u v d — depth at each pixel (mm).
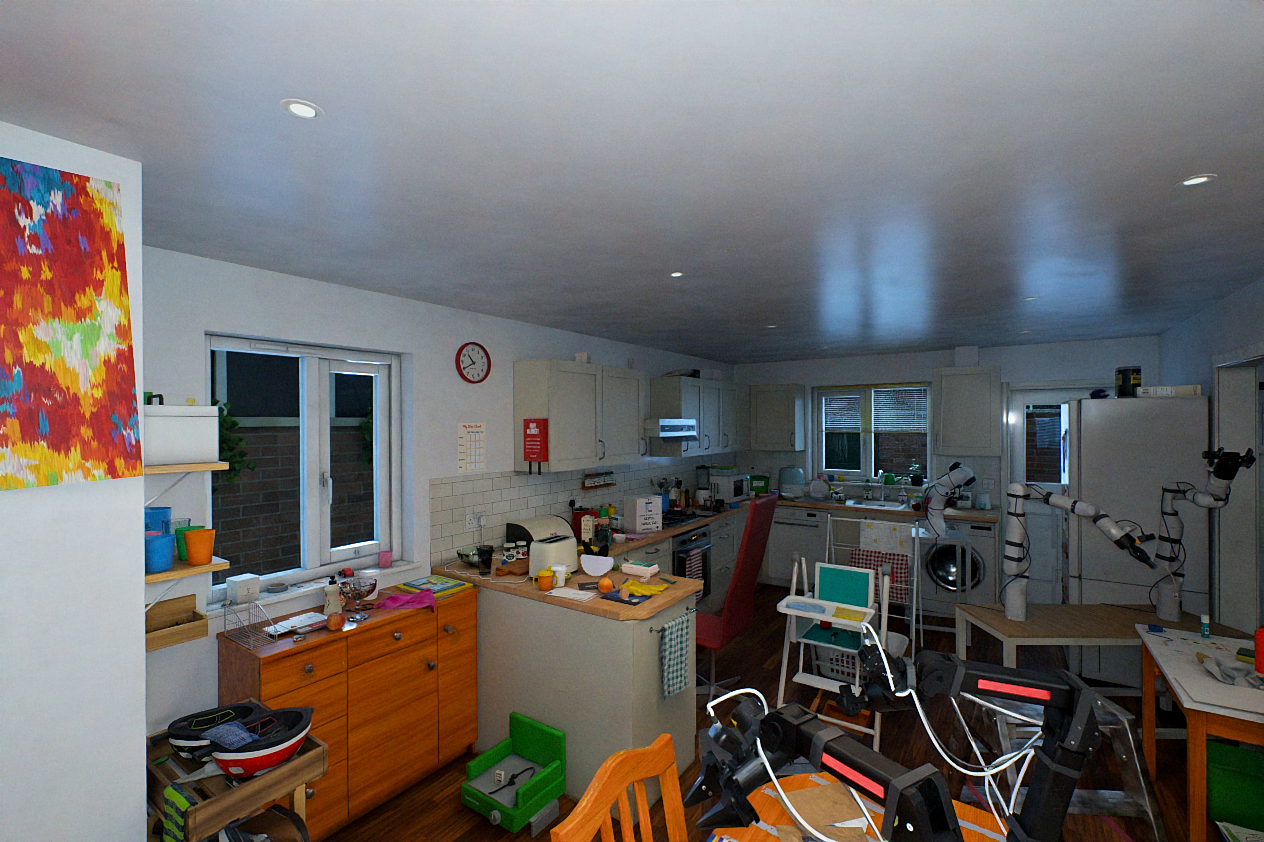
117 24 933
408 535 3048
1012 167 1479
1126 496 3457
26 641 1256
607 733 2395
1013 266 2432
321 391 2743
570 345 4105
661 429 4271
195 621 2103
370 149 1363
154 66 1043
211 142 1325
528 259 2288
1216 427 3186
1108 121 1254
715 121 1245
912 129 1283
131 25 936
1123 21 939
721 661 3925
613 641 2374
